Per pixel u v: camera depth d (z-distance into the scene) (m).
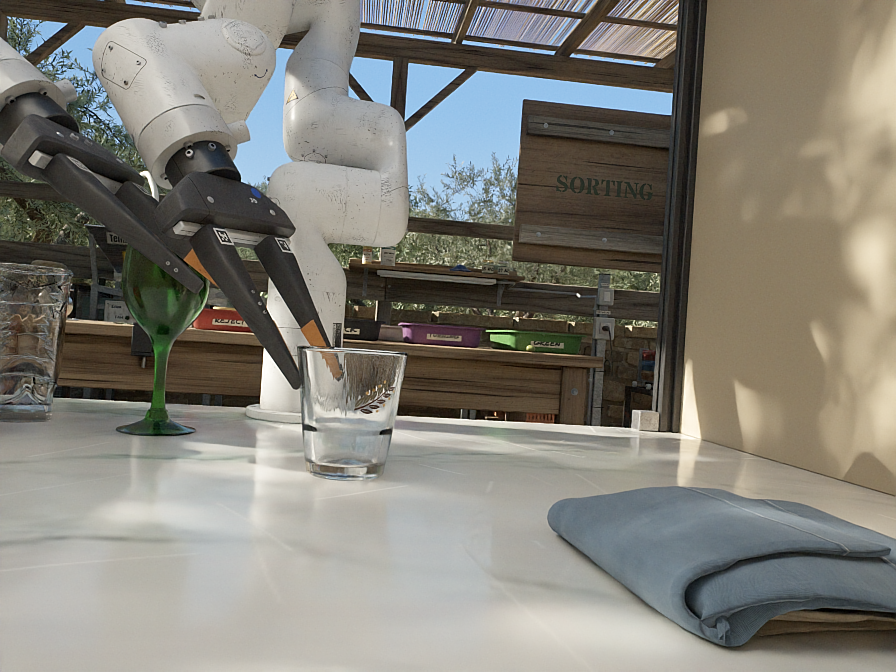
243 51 0.646
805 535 0.306
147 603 0.276
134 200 0.612
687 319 1.020
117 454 0.572
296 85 0.927
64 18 4.085
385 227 0.887
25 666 0.220
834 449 0.704
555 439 0.855
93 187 0.527
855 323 0.688
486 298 4.344
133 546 0.343
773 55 0.854
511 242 11.965
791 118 0.811
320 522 0.410
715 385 0.932
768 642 0.279
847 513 0.538
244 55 0.648
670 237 1.023
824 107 0.755
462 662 0.243
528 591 0.318
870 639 0.290
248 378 1.704
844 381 0.697
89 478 0.481
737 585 0.274
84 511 0.399
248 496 0.461
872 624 0.296
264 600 0.287
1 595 0.274
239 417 0.857
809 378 0.749
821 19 0.770
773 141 0.842
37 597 0.274
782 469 0.739
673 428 1.019
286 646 0.246
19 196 4.022
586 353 4.579
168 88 0.589
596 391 4.031
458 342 1.774
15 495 0.423
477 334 1.778
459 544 0.385
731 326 0.904
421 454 0.676
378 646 0.251
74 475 0.487
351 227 0.879
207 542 0.358
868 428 0.662
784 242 0.808
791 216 0.798
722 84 0.968
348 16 0.962
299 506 0.444
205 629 0.256
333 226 0.873
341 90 0.944
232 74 0.643
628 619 0.293
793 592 0.269
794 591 0.269
